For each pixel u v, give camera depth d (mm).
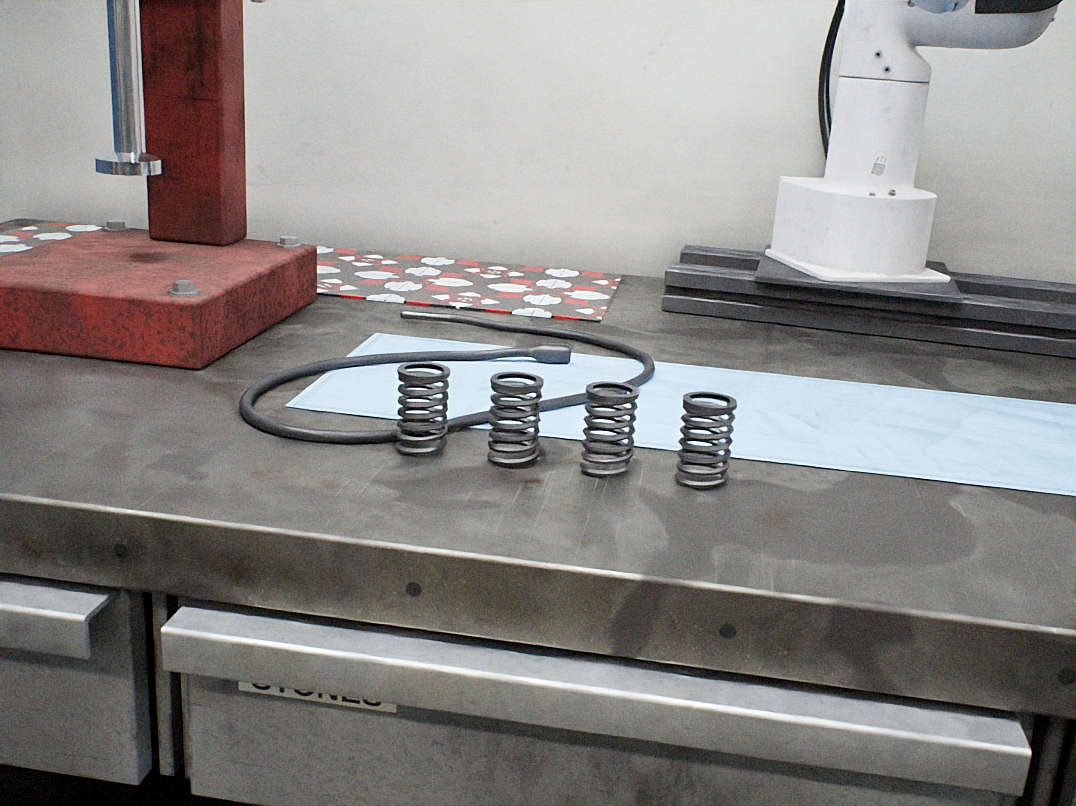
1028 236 1153
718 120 1167
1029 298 1080
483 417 714
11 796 1271
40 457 623
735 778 568
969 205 1153
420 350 873
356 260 1184
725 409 622
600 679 536
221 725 608
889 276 1018
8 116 1287
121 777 629
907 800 556
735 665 536
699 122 1170
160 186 955
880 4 974
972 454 722
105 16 1236
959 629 513
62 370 774
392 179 1239
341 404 738
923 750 510
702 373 862
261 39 1217
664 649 540
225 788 620
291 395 753
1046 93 1111
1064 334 984
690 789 574
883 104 993
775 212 1185
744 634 531
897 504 636
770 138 1164
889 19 974
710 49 1148
